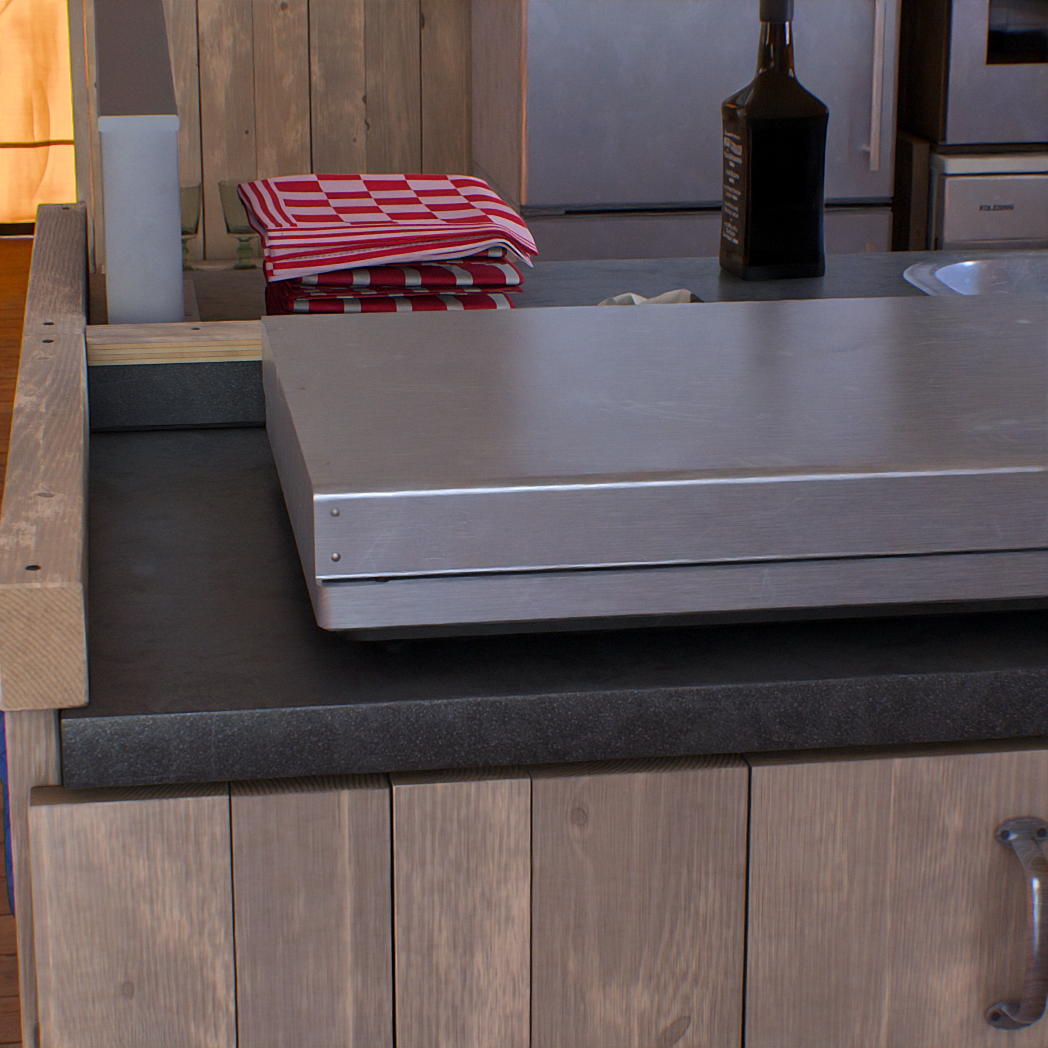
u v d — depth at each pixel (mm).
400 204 2315
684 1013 1476
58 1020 1421
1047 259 2645
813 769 1447
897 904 1478
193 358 1960
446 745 1415
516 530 1436
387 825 1419
